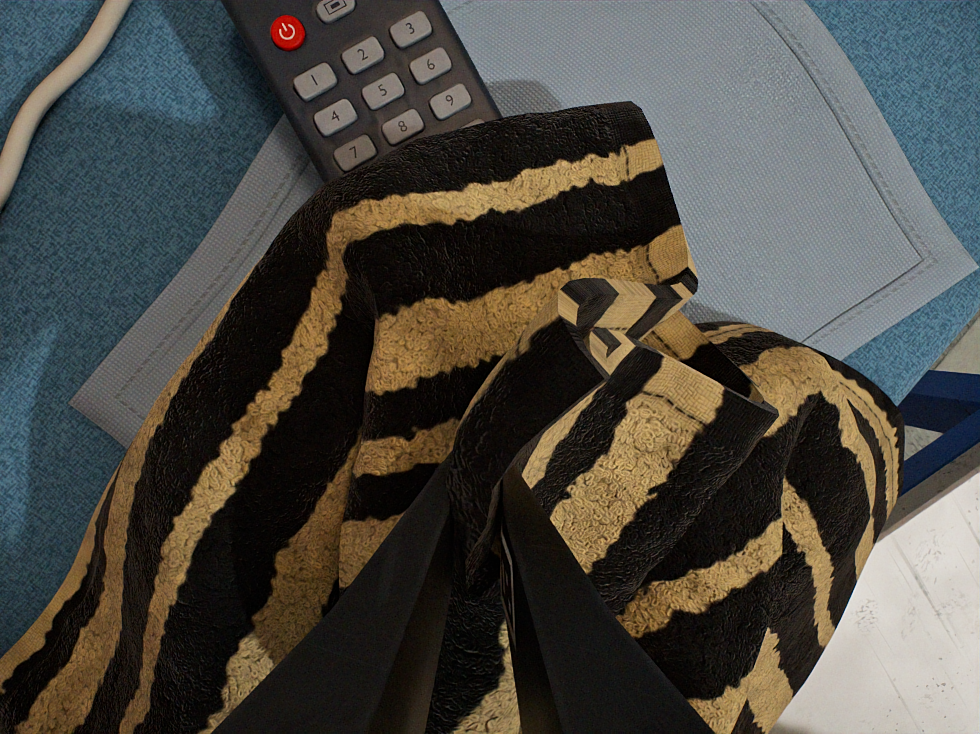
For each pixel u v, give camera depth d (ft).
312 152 0.567
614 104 0.586
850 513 0.608
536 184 0.550
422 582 0.282
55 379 0.640
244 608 0.507
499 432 0.326
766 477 0.520
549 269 0.551
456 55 0.570
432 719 0.401
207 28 0.632
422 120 0.571
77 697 0.581
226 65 0.635
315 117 0.559
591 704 0.227
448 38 0.569
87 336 0.640
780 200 0.676
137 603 0.536
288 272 0.540
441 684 0.399
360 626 0.259
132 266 0.640
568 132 0.560
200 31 0.632
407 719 0.278
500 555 0.375
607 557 0.503
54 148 0.629
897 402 0.708
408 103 0.568
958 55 0.685
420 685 0.299
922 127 0.686
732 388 0.509
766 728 0.733
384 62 0.564
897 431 0.706
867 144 0.679
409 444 0.496
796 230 0.678
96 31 0.608
